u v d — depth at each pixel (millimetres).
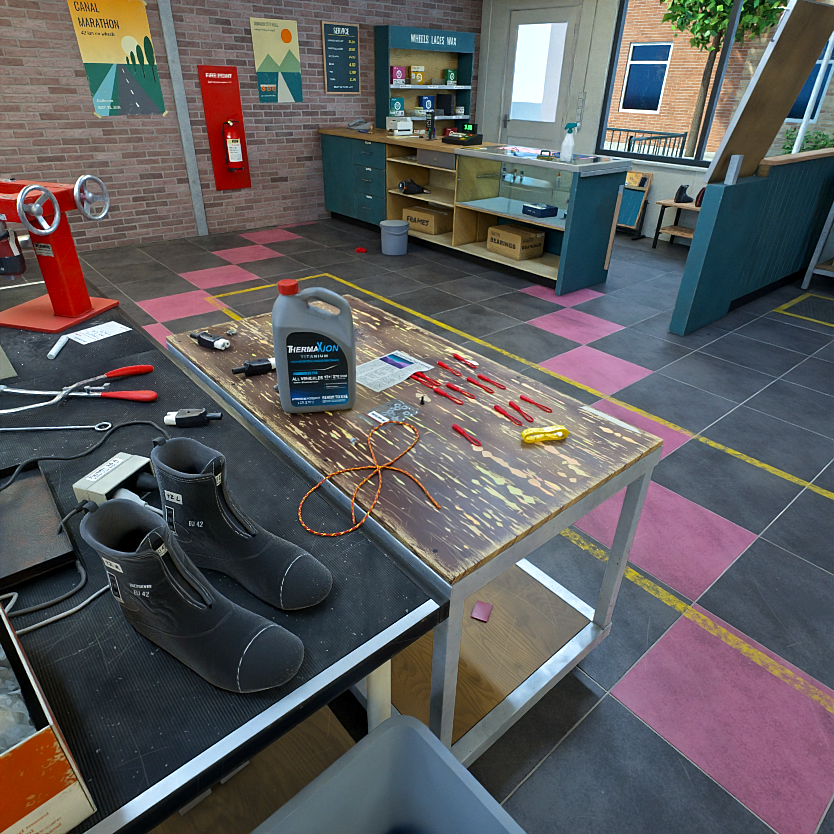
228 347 1629
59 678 747
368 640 810
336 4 5878
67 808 586
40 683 741
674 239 6143
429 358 1599
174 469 888
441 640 990
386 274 4921
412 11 6450
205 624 742
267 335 1711
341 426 1278
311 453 1184
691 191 5863
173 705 719
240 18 5363
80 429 1259
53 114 4749
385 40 6148
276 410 1331
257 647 738
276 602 840
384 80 6349
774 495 2390
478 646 1494
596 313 4217
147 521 767
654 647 1731
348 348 1253
